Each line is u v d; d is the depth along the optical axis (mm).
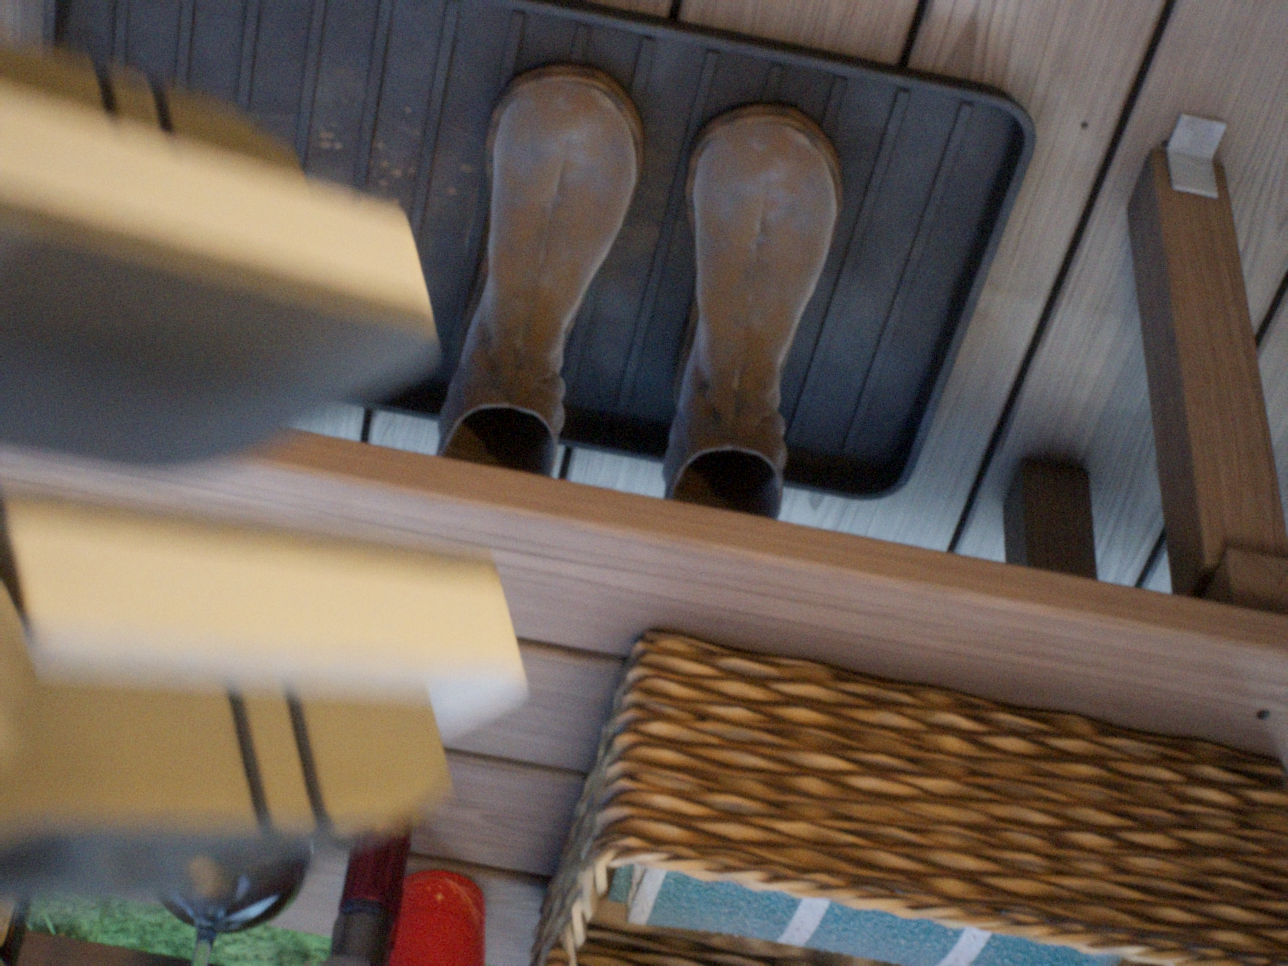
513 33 1491
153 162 119
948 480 1733
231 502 1156
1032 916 1103
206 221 121
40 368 126
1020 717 1201
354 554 120
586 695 1233
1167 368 1397
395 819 121
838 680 1195
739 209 1513
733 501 1603
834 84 1499
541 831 1313
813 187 1506
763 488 1583
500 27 1491
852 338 1643
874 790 1146
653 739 1136
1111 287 1602
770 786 1127
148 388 132
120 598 106
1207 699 1202
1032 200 1558
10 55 120
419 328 134
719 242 1528
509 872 1348
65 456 138
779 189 1500
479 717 1251
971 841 1131
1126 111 1523
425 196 1583
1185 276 1433
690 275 1616
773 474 1581
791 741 1155
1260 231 1560
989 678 1202
